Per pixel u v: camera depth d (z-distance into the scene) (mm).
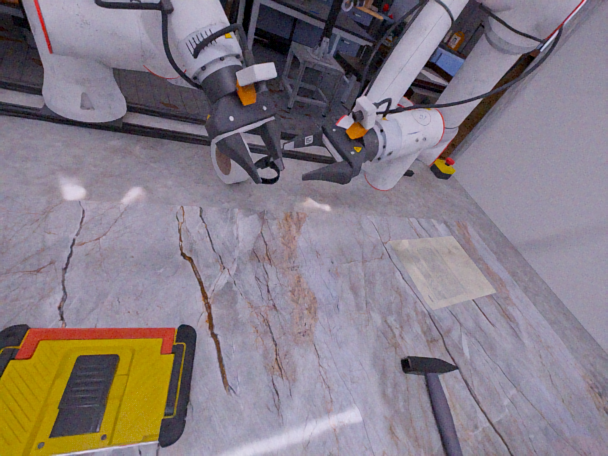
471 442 468
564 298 875
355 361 485
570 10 432
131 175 568
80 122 597
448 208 1011
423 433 448
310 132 461
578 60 854
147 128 655
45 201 464
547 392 605
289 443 372
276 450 362
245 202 641
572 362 703
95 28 337
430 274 719
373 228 757
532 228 957
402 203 909
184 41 324
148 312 412
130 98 1854
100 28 339
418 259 741
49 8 307
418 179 1077
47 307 370
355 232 717
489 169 1094
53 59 504
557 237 894
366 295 592
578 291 844
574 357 719
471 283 760
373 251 695
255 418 376
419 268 718
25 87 598
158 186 576
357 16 3446
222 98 350
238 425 364
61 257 417
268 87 2815
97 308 391
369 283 618
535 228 949
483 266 841
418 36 507
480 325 665
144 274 446
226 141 352
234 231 571
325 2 3266
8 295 363
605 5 802
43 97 618
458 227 942
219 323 440
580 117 847
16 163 490
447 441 436
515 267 913
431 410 478
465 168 1186
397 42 507
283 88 2840
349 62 1505
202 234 537
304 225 662
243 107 369
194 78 353
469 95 638
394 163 543
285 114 2562
